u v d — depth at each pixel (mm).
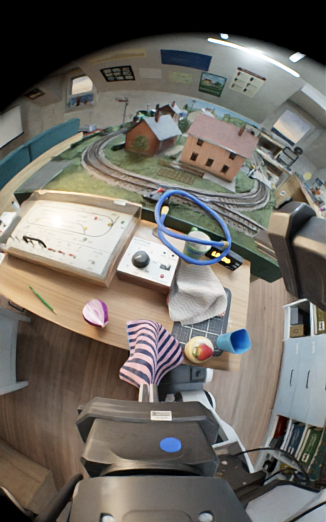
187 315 446
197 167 632
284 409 1153
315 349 1112
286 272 144
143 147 479
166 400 606
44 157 604
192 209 524
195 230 440
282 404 1207
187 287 428
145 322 372
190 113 723
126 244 438
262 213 690
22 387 583
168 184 520
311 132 1095
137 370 218
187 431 82
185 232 543
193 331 457
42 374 766
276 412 1223
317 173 1845
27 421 536
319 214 1383
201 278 496
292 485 116
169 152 625
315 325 1242
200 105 1247
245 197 660
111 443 58
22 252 283
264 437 1215
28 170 523
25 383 636
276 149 1748
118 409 90
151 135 445
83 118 1076
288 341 1475
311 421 817
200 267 508
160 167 555
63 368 860
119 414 85
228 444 347
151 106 1259
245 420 1213
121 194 446
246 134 433
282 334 1621
